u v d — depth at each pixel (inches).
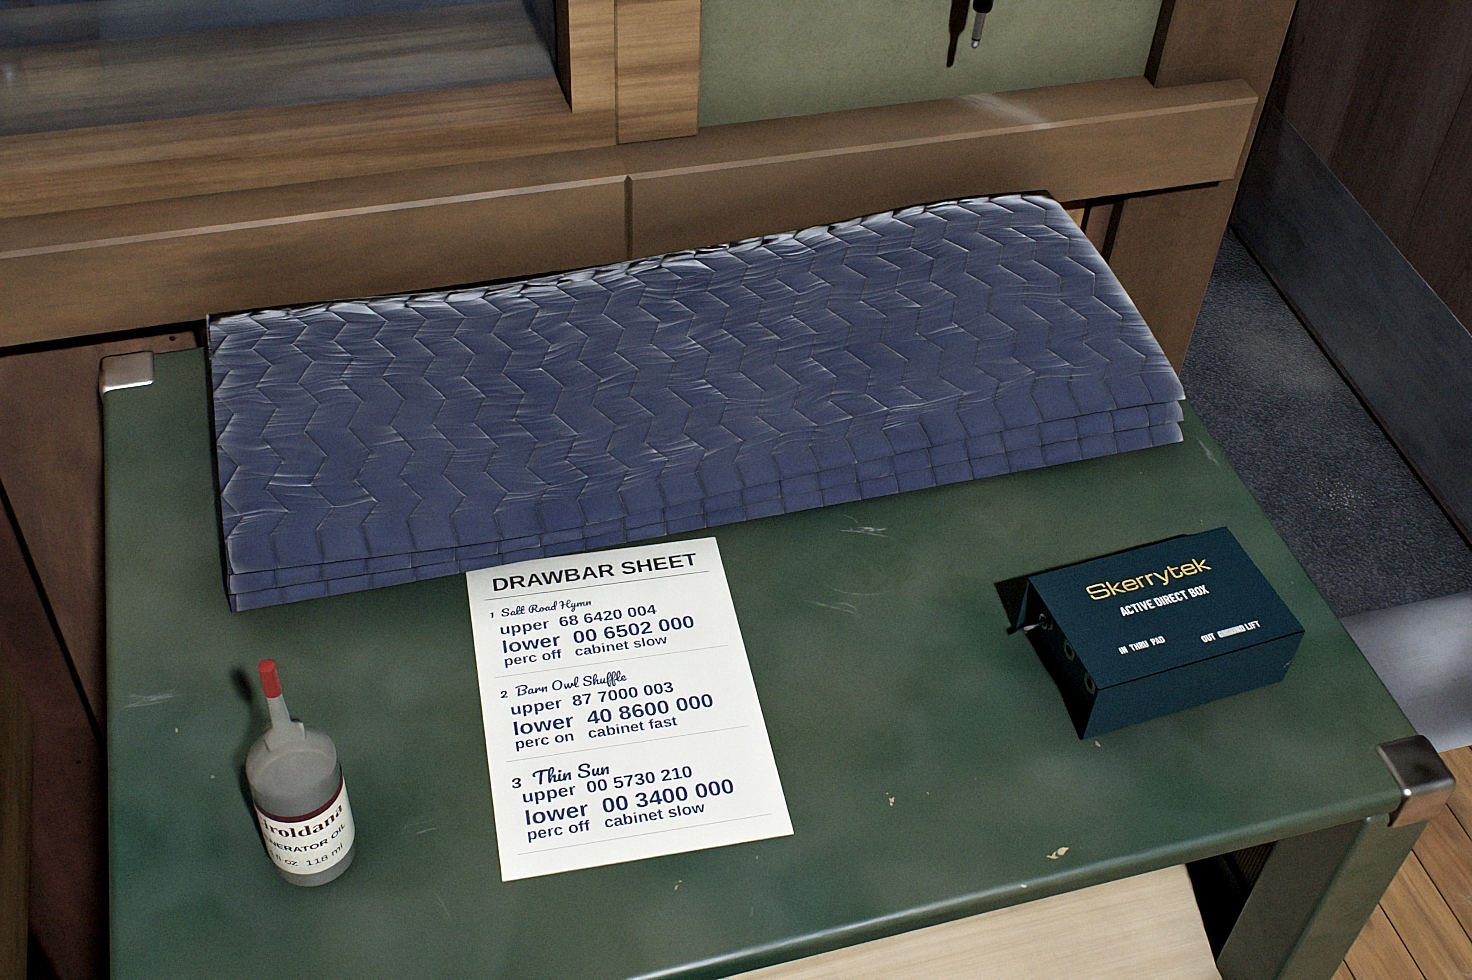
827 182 45.59
